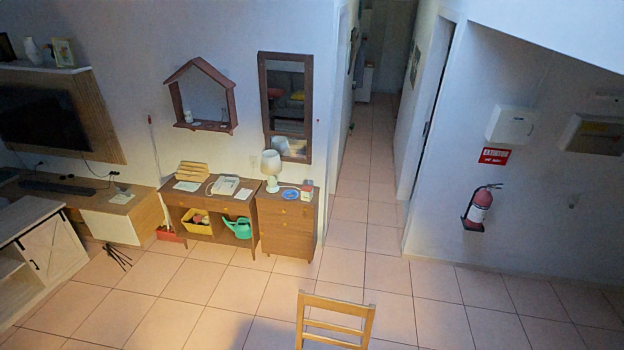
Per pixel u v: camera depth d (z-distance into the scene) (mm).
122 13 2075
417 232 2729
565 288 2694
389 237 3169
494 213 2475
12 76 2489
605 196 2225
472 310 2477
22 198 2477
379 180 4100
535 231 2499
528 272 2747
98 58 2295
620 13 663
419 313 2438
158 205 3012
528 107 1967
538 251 2605
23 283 2449
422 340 2251
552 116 1988
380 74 7236
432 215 2596
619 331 2367
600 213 2307
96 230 2801
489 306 2514
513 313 2468
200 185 2546
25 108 2514
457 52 1887
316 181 2562
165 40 2126
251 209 2471
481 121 2087
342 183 4006
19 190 2817
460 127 2136
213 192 2414
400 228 3294
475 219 2367
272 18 1923
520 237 2559
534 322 2405
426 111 3077
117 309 2380
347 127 5216
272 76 2118
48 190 2795
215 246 2980
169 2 1981
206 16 1988
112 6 2061
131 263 2768
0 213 2313
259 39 2008
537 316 2451
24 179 2970
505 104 1999
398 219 3421
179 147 2624
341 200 3688
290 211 2445
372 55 7046
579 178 2185
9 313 2228
